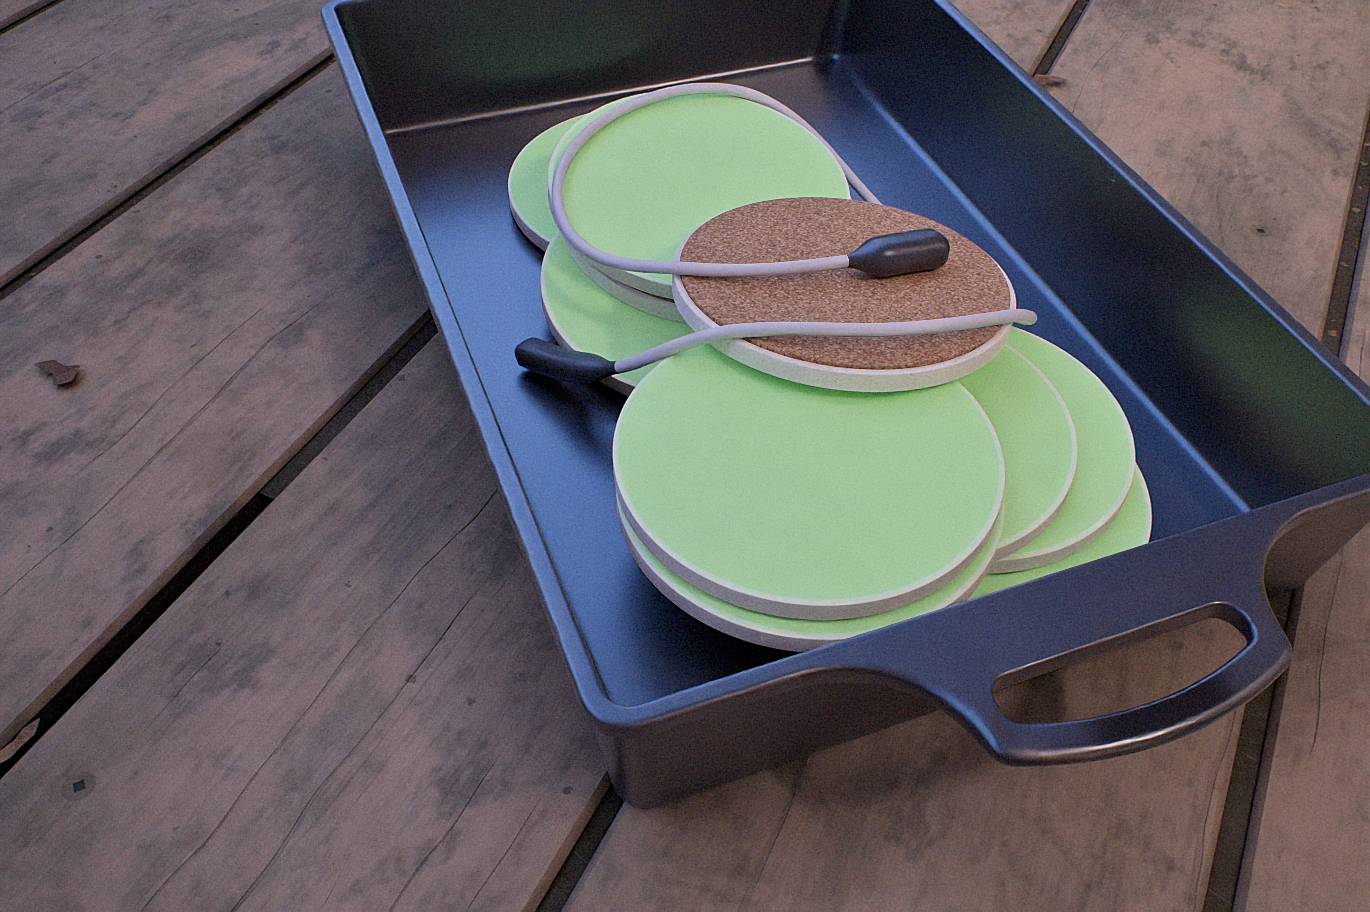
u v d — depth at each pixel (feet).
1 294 1.481
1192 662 1.160
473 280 1.487
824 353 1.163
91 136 1.696
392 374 1.407
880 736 1.096
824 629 1.025
